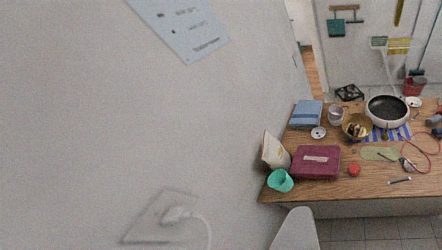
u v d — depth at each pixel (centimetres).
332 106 82.3
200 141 37.5
